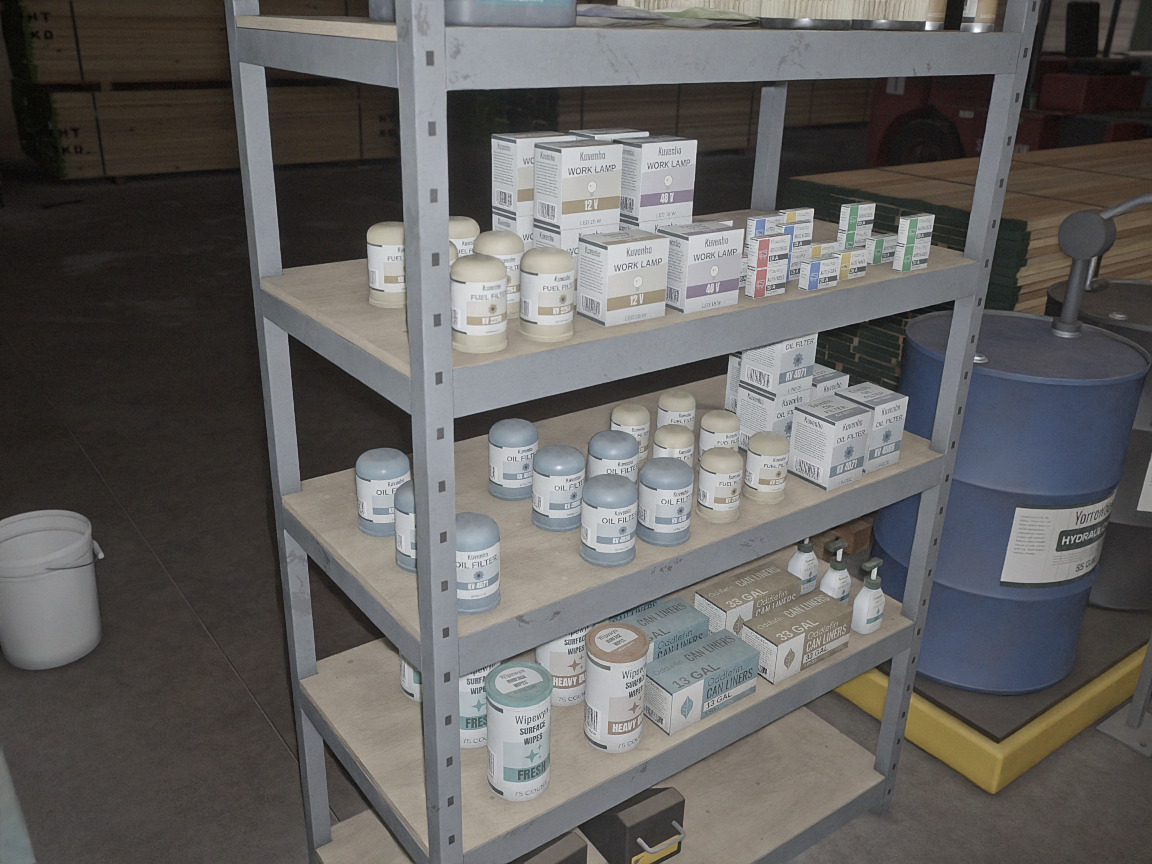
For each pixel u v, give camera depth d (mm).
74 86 10276
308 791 2070
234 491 3919
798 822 2230
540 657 1891
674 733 1844
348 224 8614
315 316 1498
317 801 2091
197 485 3959
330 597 3241
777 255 1609
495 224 1632
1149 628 2921
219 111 10477
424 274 1197
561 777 1734
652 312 1493
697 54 1335
